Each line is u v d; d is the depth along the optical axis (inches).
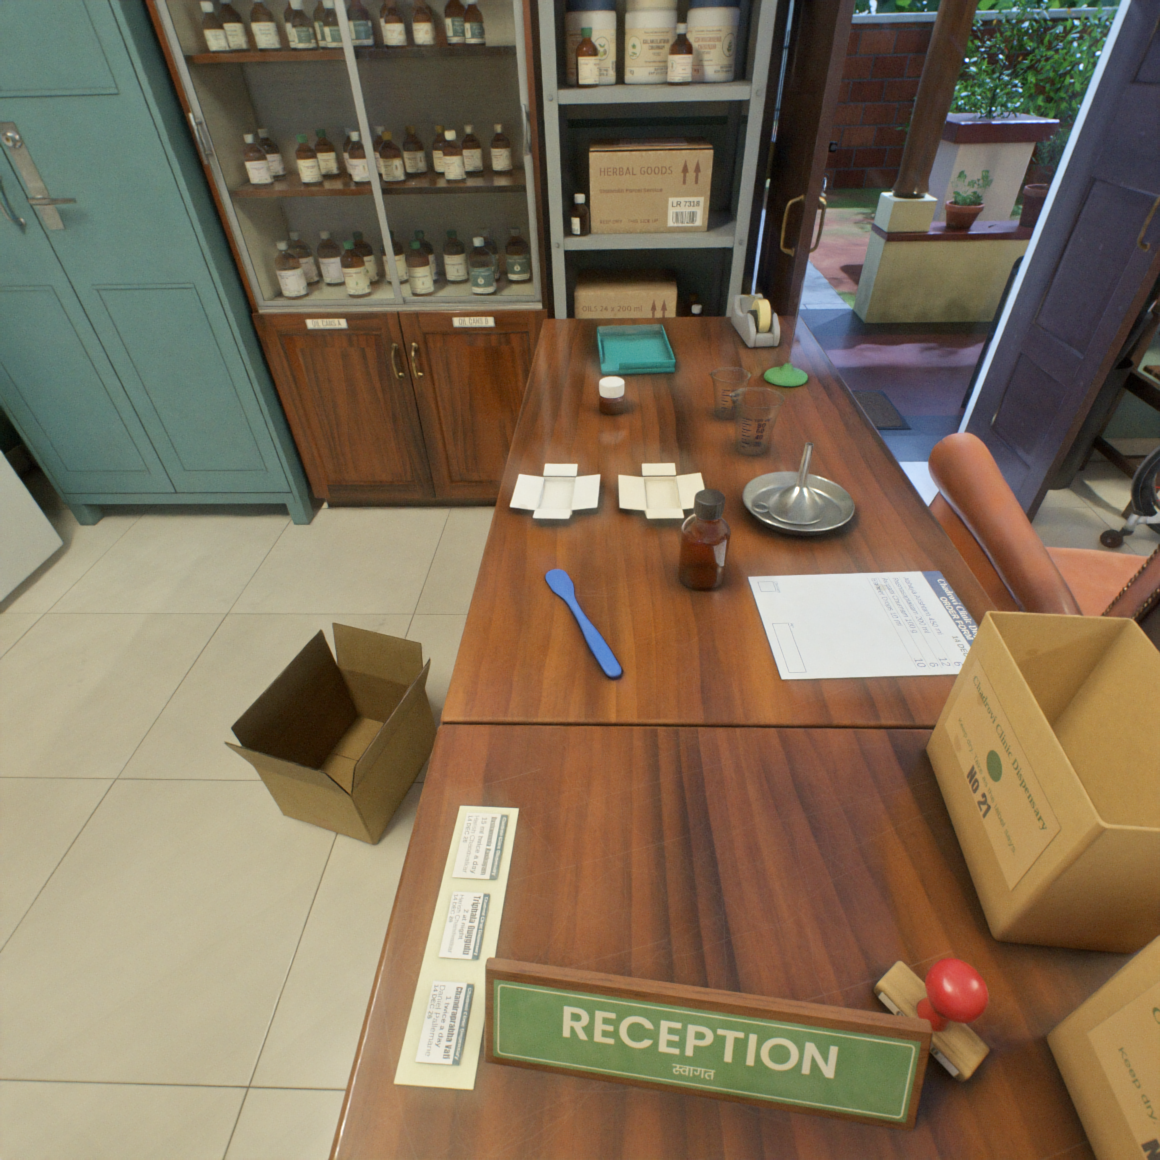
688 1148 13.62
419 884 17.99
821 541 29.78
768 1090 13.98
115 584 85.89
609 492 33.35
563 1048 14.43
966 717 18.27
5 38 60.00
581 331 51.90
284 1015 47.26
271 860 56.24
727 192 82.09
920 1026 13.27
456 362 81.36
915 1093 13.54
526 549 29.75
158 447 87.55
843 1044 13.48
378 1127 13.97
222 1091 43.85
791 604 26.45
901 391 127.09
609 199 72.34
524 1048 14.57
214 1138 41.98
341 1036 46.19
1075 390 79.51
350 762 63.56
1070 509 94.90
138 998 48.27
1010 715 16.04
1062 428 81.79
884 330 153.28
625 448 36.91
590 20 65.45
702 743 21.40
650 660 24.29
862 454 35.85
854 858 18.33
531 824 19.30
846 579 27.59
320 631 59.47
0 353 79.59
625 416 40.04
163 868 55.89
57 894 54.35
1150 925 15.18
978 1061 14.16
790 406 40.66
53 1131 42.40
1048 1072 14.51
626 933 16.91
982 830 17.26
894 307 155.09
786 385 42.81
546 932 16.96
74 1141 41.99
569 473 34.05
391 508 98.67
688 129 78.11
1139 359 91.65
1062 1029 14.37
